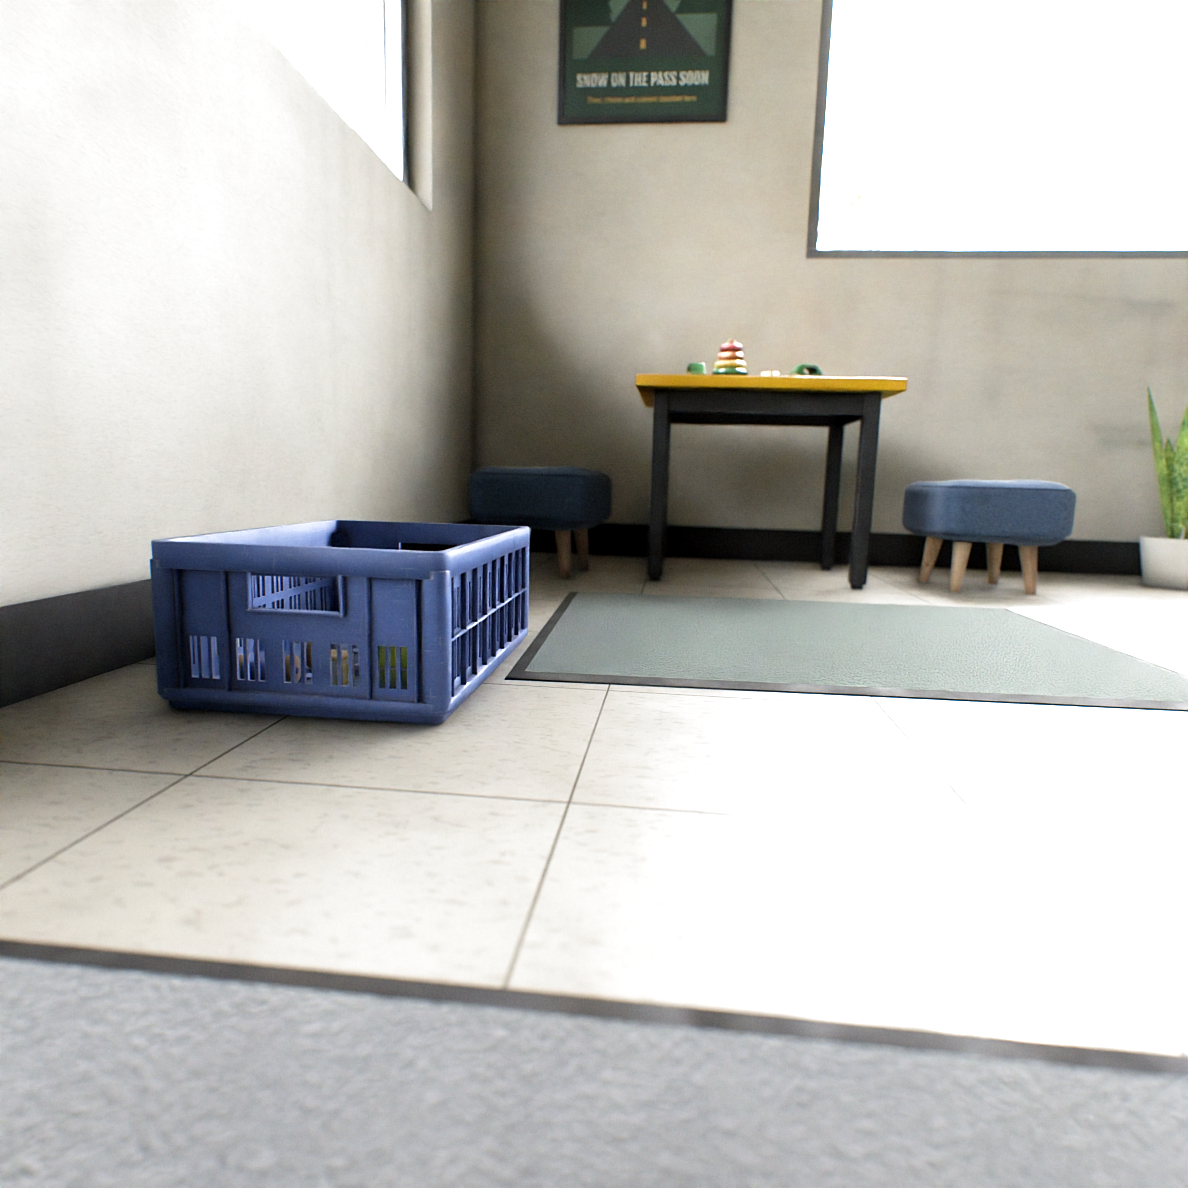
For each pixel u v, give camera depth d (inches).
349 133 56.41
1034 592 68.88
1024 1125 11.05
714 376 66.10
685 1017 13.17
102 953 14.50
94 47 32.29
